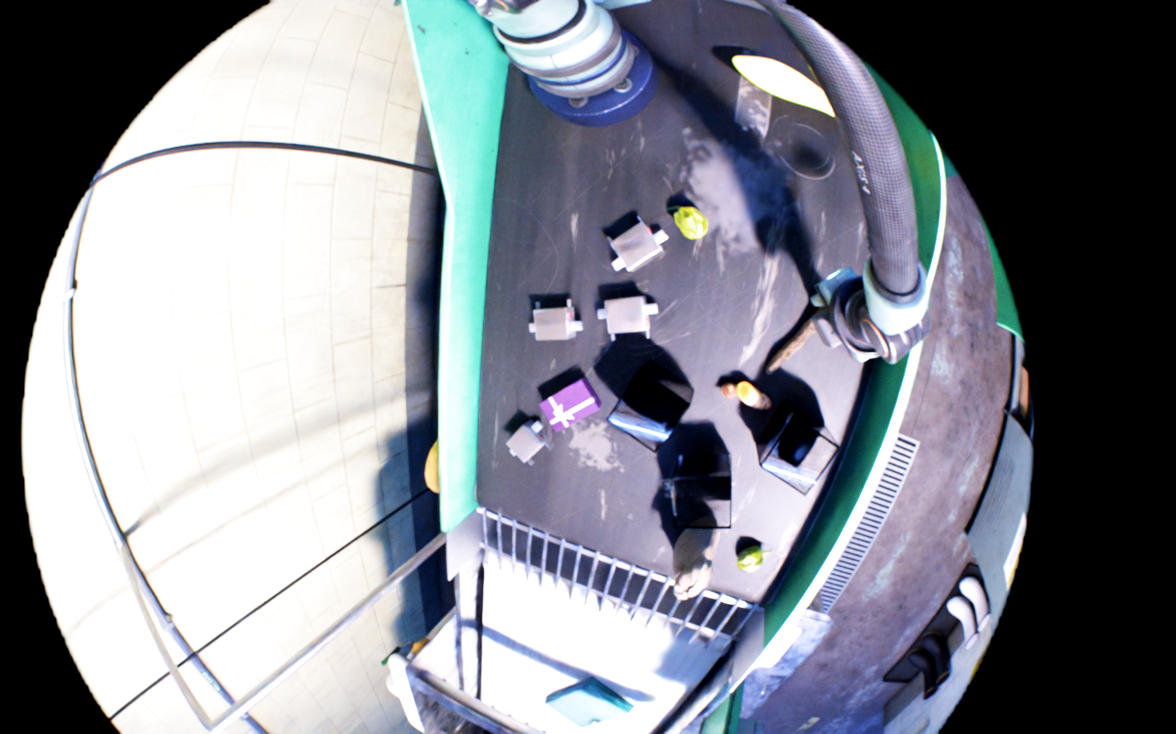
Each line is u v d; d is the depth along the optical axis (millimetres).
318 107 832
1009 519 429
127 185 375
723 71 295
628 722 888
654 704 813
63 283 278
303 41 579
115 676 485
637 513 601
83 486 509
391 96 1056
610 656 813
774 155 325
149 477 755
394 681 944
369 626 1951
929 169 133
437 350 1873
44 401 311
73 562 431
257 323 1009
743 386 441
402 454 1893
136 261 544
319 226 1085
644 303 469
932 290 750
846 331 240
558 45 241
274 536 1269
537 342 578
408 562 858
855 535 1203
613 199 448
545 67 283
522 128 456
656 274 463
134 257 532
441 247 1654
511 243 537
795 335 395
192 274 740
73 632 311
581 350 550
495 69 409
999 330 517
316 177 983
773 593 529
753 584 542
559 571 758
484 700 1197
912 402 941
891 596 1154
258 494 1171
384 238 1369
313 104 809
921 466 972
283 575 1337
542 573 786
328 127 915
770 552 501
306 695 1526
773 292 399
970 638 579
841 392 393
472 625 956
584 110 372
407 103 1140
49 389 331
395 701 2394
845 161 274
